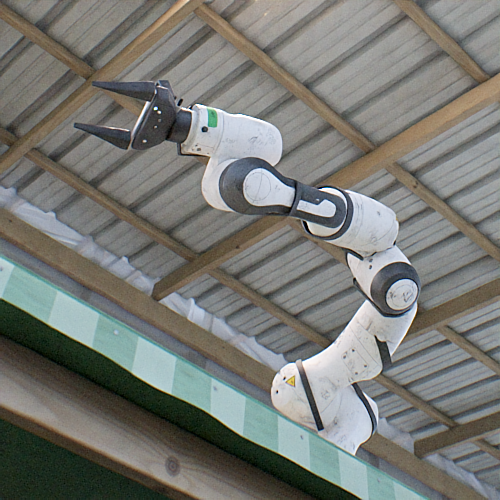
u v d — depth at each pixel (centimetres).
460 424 523.7
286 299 447.9
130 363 90.8
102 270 411.4
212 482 98.4
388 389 491.8
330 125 363.2
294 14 321.0
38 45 334.5
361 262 155.1
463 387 498.6
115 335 91.8
